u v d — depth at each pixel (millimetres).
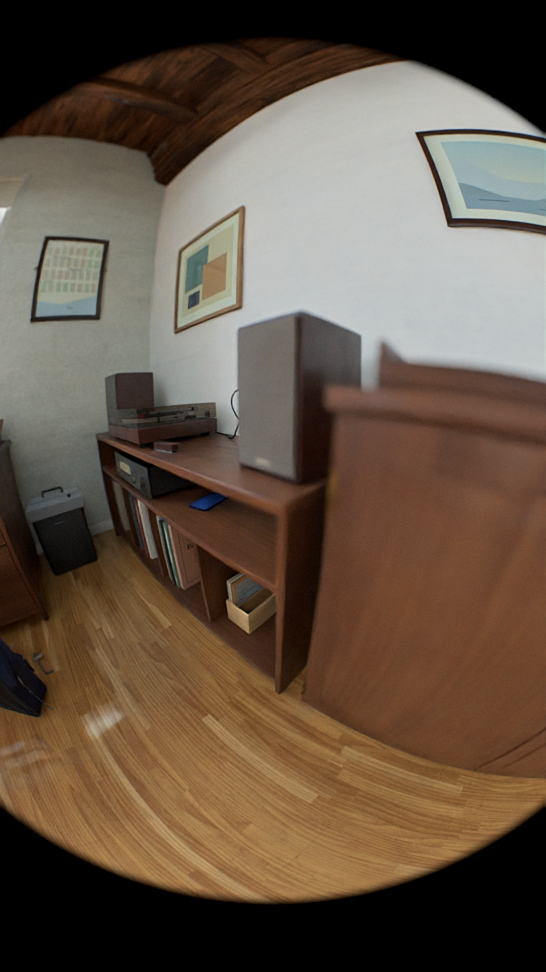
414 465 232
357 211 517
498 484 177
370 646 306
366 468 268
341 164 455
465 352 488
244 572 539
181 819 178
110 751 320
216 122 520
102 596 945
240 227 788
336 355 482
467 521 201
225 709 544
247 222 782
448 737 217
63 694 439
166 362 1394
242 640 739
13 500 816
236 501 887
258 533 684
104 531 1504
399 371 234
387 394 230
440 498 217
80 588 960
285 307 799
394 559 262
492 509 182
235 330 977
